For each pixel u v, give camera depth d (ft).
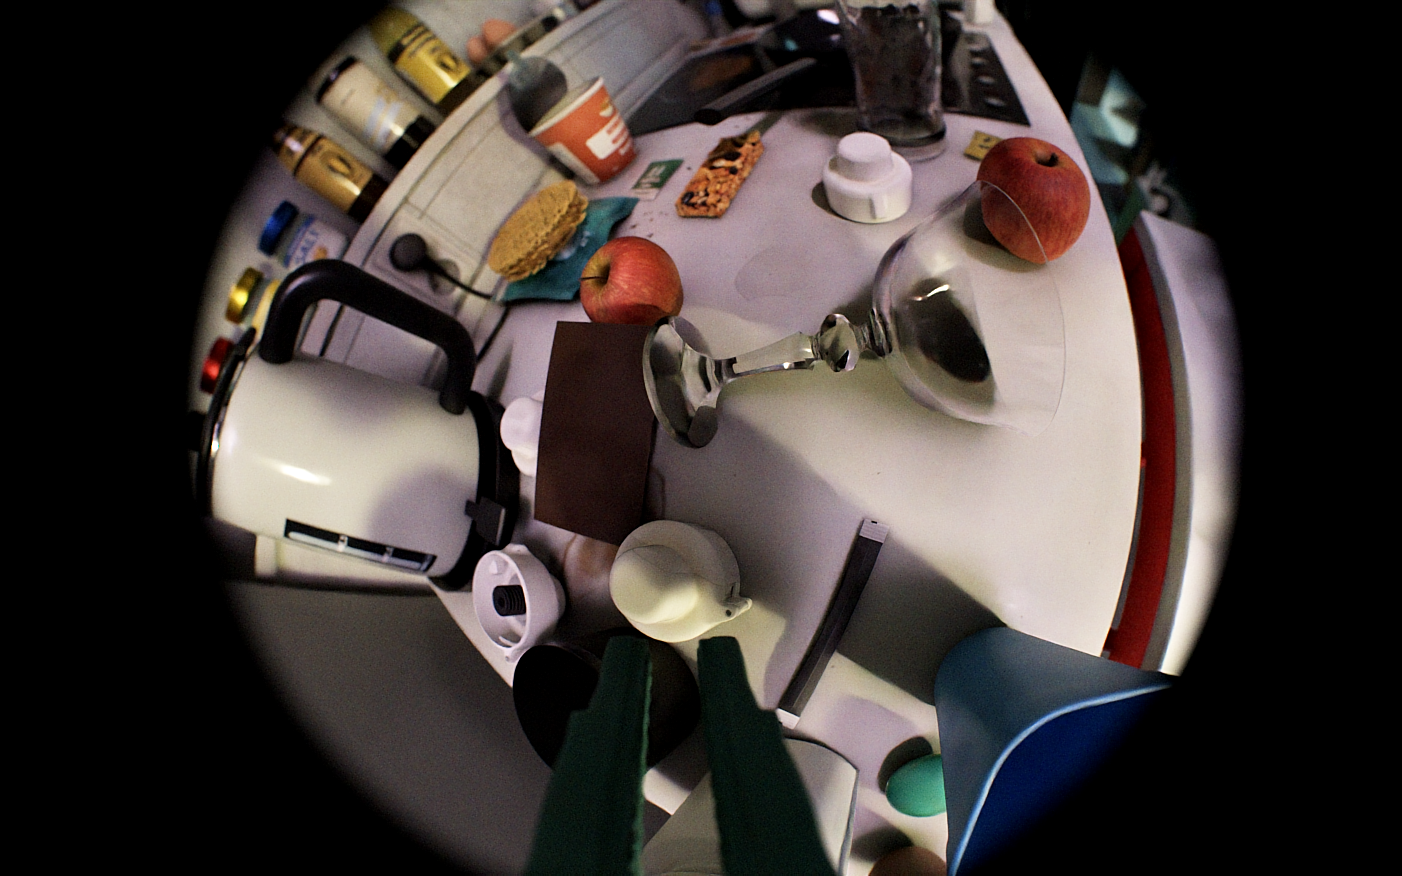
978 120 0.614
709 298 0.737
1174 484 0.301
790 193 0.753
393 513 0.519
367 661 0.538
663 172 0.963
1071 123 2.936
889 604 0.445
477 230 1.041
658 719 0.379
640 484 0.612
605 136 0.928
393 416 0.558
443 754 0.432
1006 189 0.374
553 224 0.831
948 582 0.419
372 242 0.700
